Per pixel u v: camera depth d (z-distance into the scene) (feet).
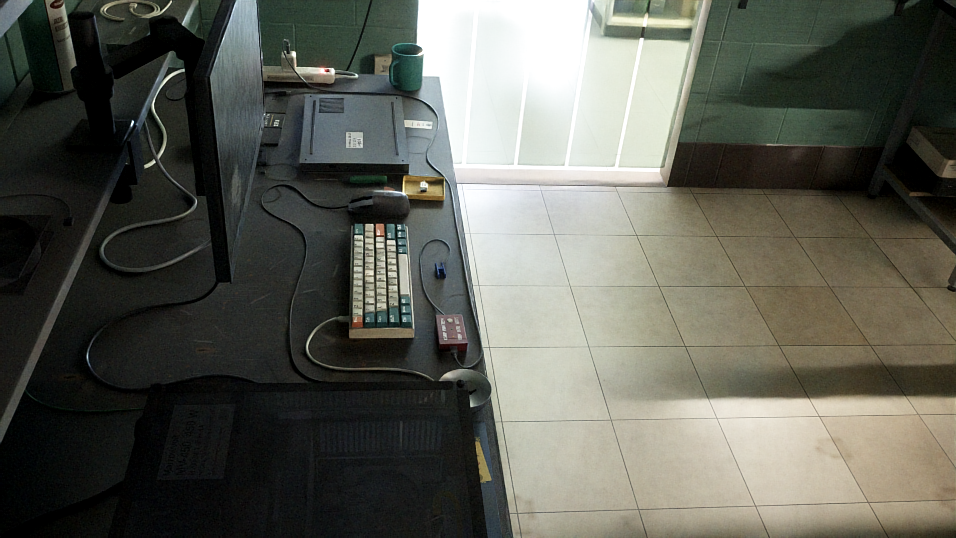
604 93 13.473
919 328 9.265
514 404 7.860
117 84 4.475
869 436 7.896
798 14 10.040
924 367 8.748
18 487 3.612
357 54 9.795
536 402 7.903
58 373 4.157
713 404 8.069
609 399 8.011
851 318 9.311
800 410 8.098
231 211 3.851
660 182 11.345
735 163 11.156
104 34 4.971
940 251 10.546
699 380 8.320
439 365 4.417
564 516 6.899
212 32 3.607
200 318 4.560
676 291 9.449
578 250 9.934
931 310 9.547
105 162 3.850
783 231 10.625
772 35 10.162
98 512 3.545
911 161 10.918
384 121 6.351
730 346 8.768
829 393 8.320
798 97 10.685
